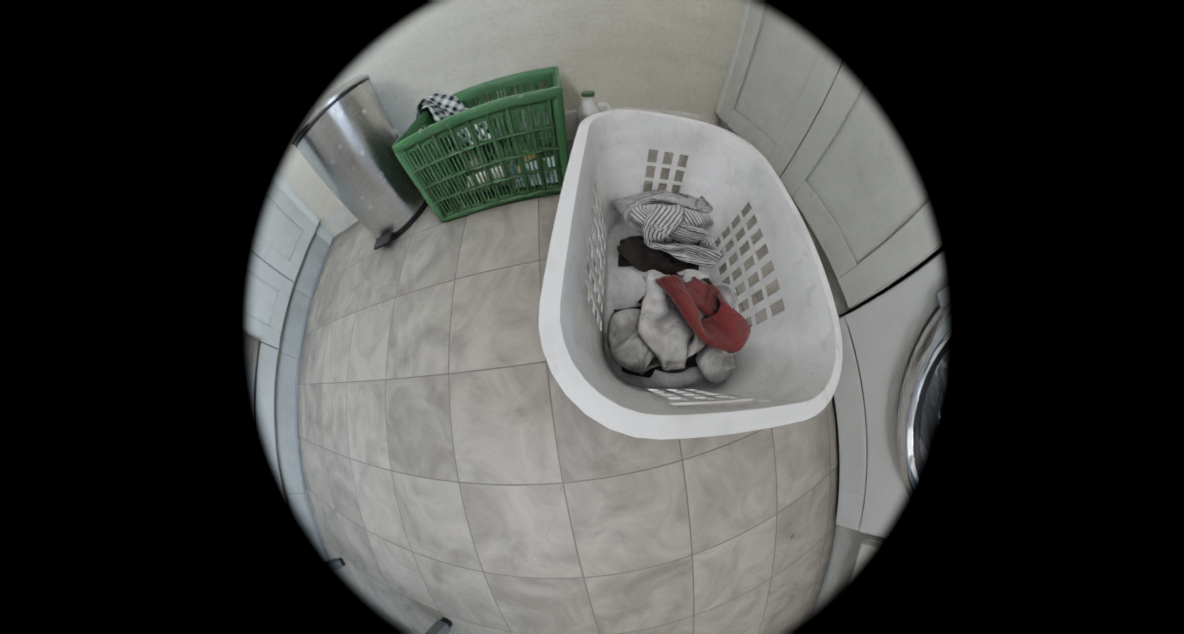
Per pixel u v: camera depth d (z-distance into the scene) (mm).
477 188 485
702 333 295
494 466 364
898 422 141
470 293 481
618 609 249
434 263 513
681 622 217
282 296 296
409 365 424
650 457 373
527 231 535
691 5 184
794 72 183
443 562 269
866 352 270
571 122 614
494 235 534
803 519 285
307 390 372
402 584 204
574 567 294
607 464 370
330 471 293
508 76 390
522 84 429
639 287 477
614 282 480
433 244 536
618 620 234
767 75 265
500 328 453
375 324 458
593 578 284
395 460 348
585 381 166
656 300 347
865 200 194
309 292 488
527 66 392
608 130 337
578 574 288
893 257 160
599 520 333
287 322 345
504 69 381
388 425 374
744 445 370
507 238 529
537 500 345
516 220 549
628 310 367
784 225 259
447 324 457
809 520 280
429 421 386
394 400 395
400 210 501
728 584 251
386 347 437
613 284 479
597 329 367
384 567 214
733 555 283
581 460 373
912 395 115
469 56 296
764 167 280
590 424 394
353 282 512
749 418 153
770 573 240
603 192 427
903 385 146
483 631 186
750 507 322
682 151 373
